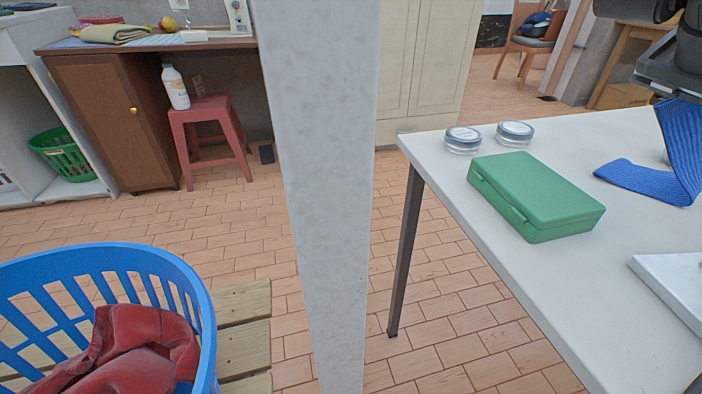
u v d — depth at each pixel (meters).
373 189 1.708
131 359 0.390
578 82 2.713
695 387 0.228
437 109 1.938
